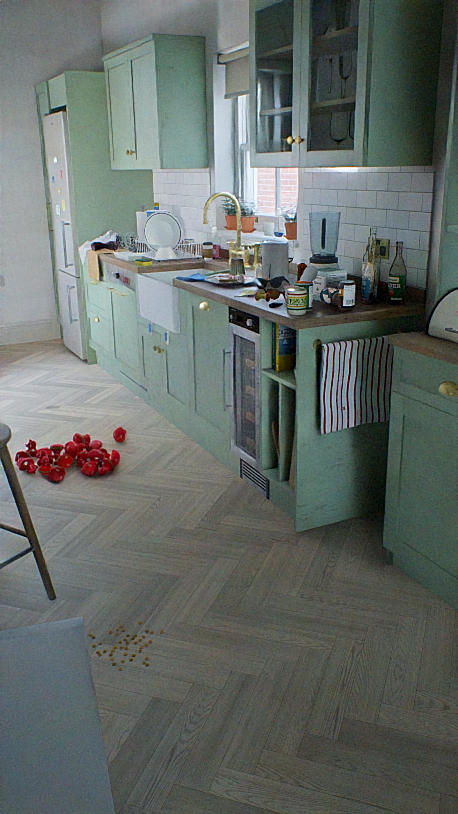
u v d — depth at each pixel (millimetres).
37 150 6134
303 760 1898
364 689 2148
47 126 5578
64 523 3180
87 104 5193
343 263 3478
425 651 2310
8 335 6431
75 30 6010
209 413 3732
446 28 2693
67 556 2909
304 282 2950
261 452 3241
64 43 6000
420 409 2461
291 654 2305
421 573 2658
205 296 3480
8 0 5744
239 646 2347
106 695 2142
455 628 2422
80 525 3159
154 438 4157
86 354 5731
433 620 2465
